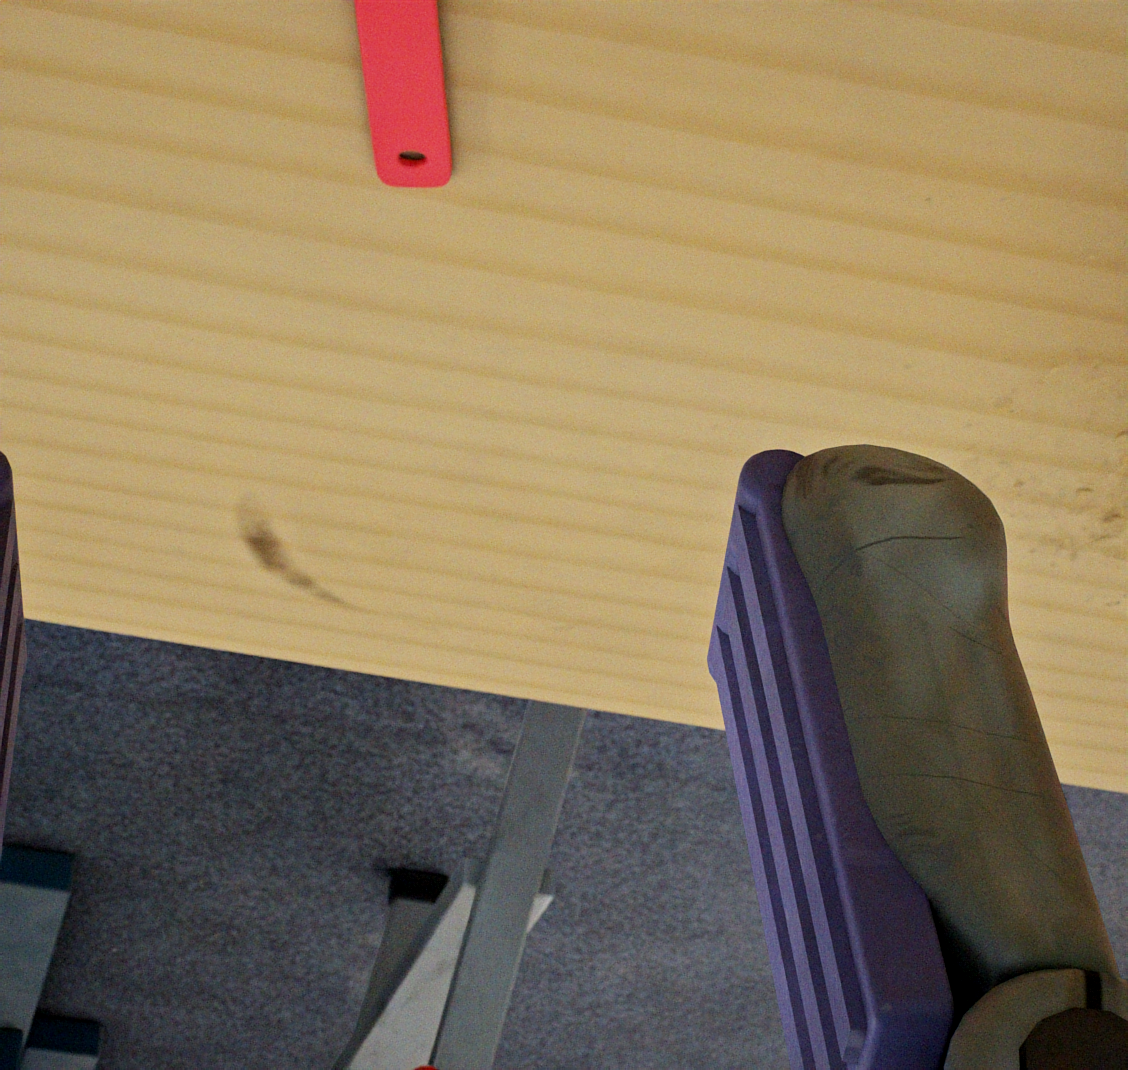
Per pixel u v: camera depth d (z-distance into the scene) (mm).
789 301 380
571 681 484
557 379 400
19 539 448
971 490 137
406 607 463
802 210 362
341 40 335
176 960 2680
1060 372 393
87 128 353
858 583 130
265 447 420
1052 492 422
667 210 363
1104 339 385
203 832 2402
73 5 332
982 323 383
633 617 463
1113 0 323
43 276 382
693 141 350
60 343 397
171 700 2175
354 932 2594
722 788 2277
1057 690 480
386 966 2405
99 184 363
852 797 122
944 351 389
